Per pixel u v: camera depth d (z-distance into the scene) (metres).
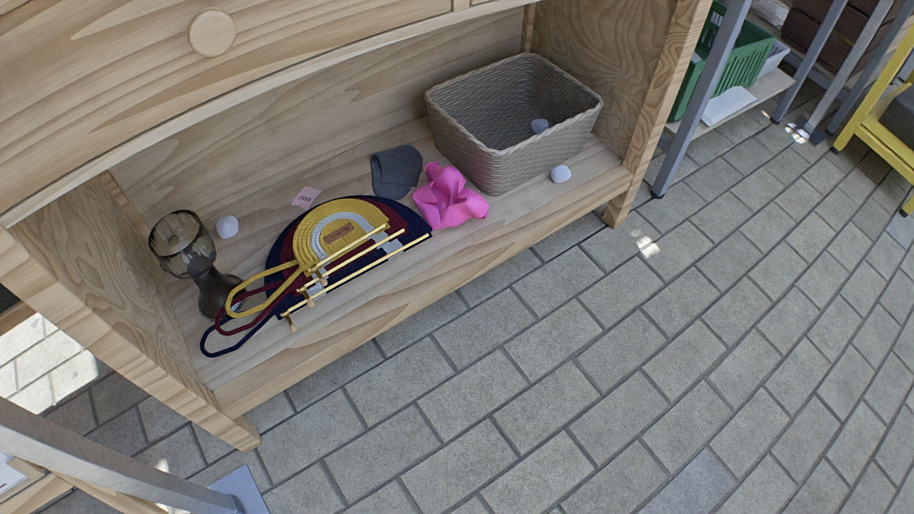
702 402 0.856
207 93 0.319
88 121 0.270
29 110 0.235
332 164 0.920
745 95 1.084
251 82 0.340
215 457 0.774
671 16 0.673
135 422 0.795
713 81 0.835
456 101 0.915
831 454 0.791
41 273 0.315
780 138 1.319
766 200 1.161
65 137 0.265
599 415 0.843
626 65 0.812
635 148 0.886
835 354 0.915
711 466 0.790
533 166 0.866
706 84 0.845
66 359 0.854
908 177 1.103
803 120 1.379
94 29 0.231
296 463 0.778
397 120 0.969
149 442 0.778
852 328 0.951
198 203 0.805
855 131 1.201
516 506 0.754
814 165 1.261
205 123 0.703
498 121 0.991
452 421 0.831
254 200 0.866
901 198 1.217
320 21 0.334
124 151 0.305
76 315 0.366
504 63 0.922
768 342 0.934
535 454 0.803
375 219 0.752
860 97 1.536
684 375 0.887
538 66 0.948
